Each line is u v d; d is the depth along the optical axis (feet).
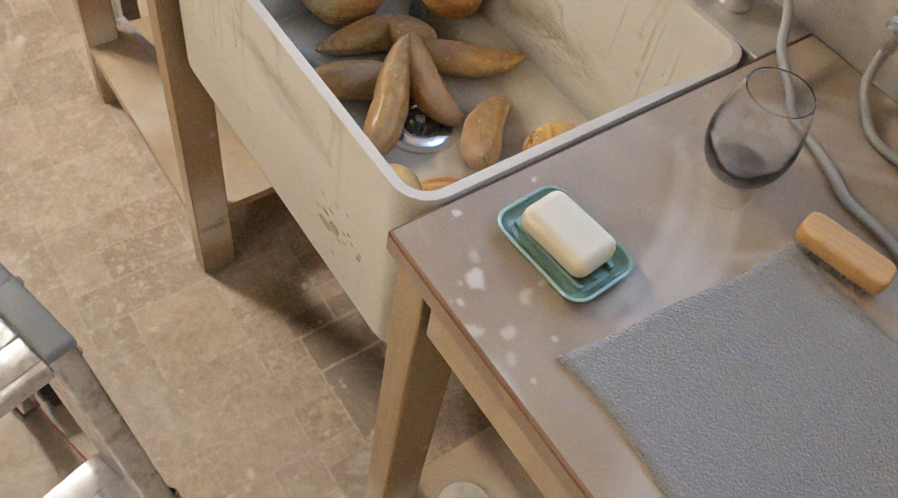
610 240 2.442
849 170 2.911
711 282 2.553
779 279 2.571
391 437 3.525
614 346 2.360
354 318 5.716
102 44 6.118
